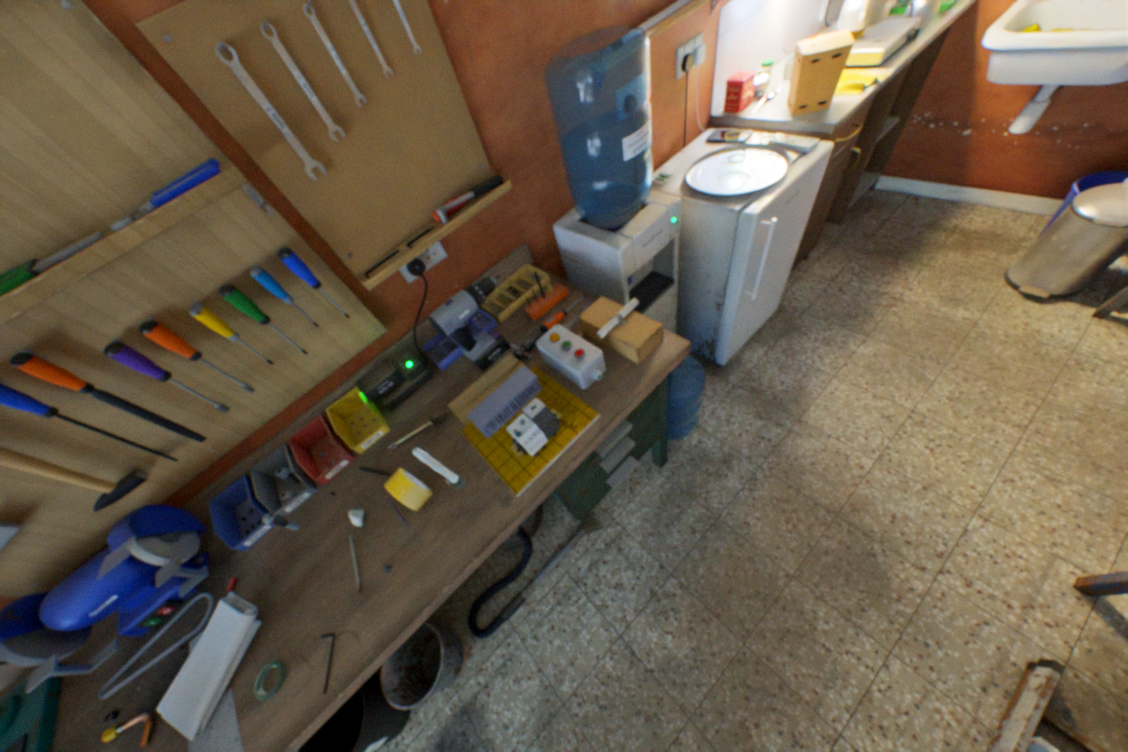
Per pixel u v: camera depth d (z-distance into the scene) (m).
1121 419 1.271
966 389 1.458
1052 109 1.598
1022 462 1.277
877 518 1.298
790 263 1.611
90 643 0.899
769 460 1.507
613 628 1.323
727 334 1.593
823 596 1.217
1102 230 1.338
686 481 1.548
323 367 0.990
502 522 0.790
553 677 1.289
